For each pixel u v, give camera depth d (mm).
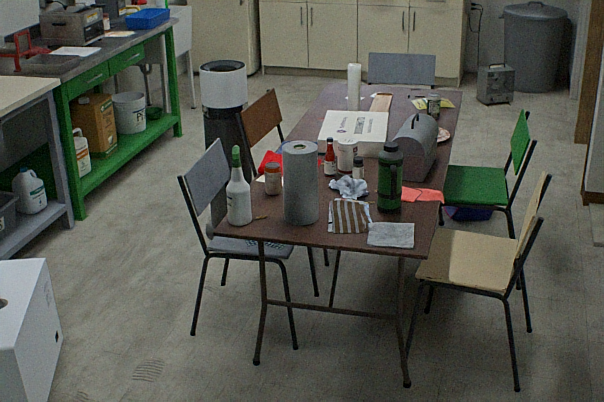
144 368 3084
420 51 6369
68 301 3553
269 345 3216
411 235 2544
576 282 3590
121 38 4659
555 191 4531
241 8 6550
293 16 6565
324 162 2992
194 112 6020
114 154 4807
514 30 6134
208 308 3484
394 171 2593
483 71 5931
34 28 4757
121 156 4772
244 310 3463
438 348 3161
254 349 3192
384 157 2620
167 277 3740
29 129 4876
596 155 4194
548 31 6019
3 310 2686
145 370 3072
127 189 4709
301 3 6490
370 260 3846
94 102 4619
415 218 2674
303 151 2541
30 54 4306
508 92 6002
